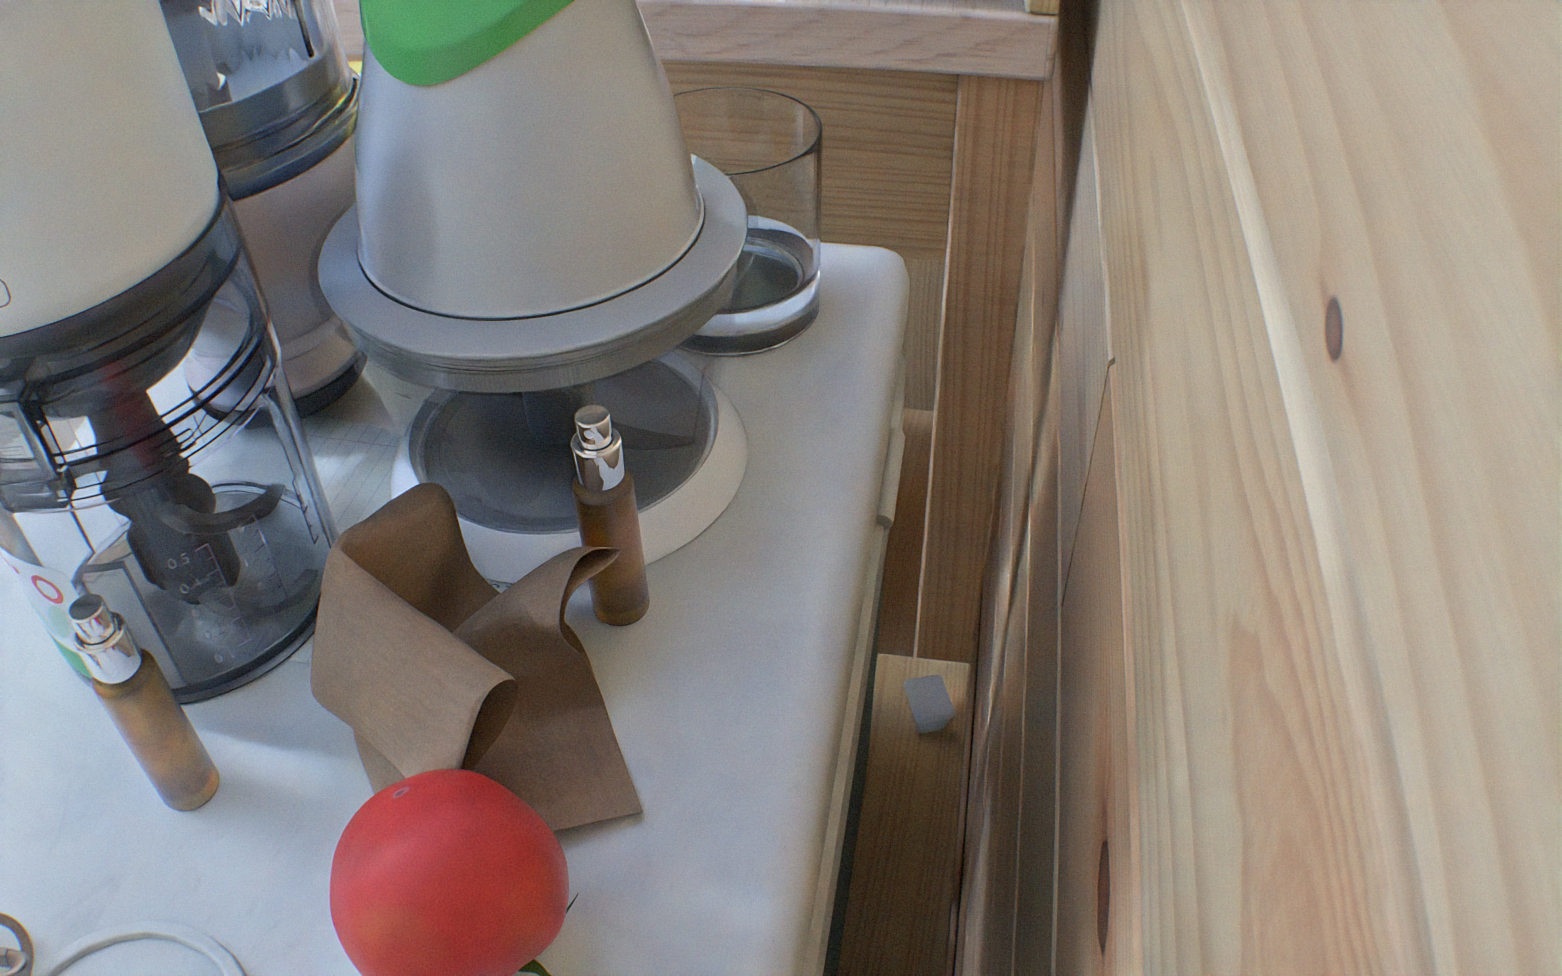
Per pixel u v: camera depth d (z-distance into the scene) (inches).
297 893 13.75
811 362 21.26
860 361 21.29
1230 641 8.94
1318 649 6.79
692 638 16.68
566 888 12.31
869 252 23.90
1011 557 38.45
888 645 49.58
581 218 14.52
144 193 12.12
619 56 14.27
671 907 13.67
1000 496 50.49
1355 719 6.08
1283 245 8.38
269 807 14.63
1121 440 15.97
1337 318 7.00
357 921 11.19
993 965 27.44
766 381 20.88
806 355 21.41
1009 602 37.13
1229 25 10.70
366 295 15.44
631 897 13.77
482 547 17.40
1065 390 24.93
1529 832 4.00
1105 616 15.86
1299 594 7.29
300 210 17.01
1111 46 20.94
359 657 13.96
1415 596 5.40
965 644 36.51
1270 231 8.79
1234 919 7.82
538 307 14.92
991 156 26.06
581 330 14.82
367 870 11.29
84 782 14.83
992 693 41.35
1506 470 4.55
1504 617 4.44
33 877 13.75
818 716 15.83
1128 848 12.18
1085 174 24.33
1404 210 5.94
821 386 20.76
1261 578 8.24
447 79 13.48
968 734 53.76
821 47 24.63
